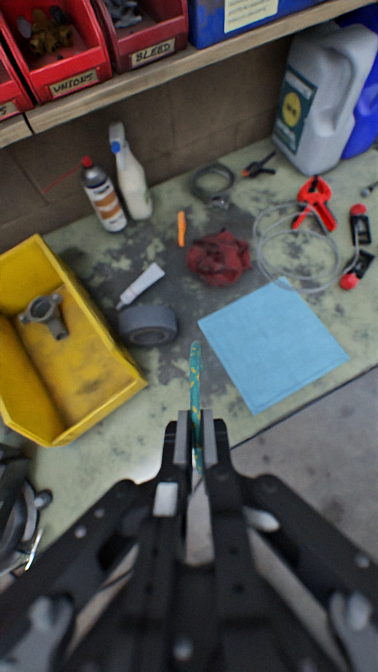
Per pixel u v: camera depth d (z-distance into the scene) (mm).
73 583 87
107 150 714
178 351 642
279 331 638
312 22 401
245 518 90
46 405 575
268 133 906
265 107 821
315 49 611
